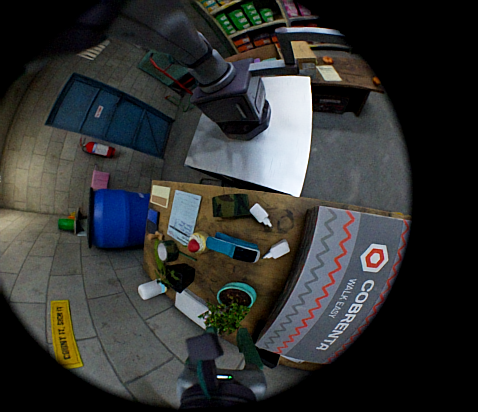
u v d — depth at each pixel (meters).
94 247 0.744
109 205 0.667
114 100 1.339
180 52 0.090
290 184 0.310
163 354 0.190
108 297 0.379
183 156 1.853
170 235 0.529
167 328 0.316
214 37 0.987
